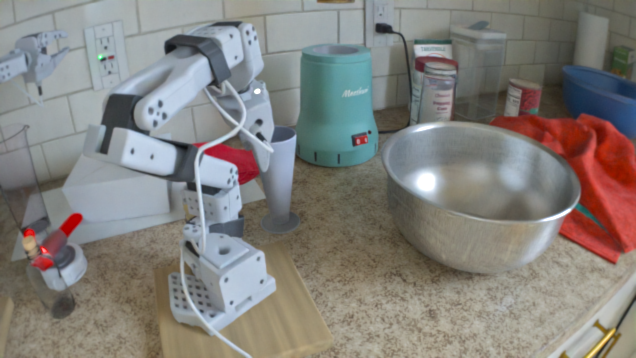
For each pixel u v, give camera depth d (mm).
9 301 357
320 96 611
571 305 369
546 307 373
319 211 551
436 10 833
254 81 417
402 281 428
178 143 287
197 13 634
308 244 490
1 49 493
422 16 826
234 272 327
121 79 622
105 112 259
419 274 437
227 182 357
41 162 616
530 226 339
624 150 523
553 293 389
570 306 368
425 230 389
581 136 566
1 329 316
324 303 404
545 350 329
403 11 801
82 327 358
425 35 853
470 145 541
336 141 632
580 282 398
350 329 373
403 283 426
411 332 365
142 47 619
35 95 561
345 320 383
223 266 327
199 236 361
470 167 552
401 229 432
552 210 444
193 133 734
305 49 630
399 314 387
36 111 574
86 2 537
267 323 359
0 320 325
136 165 253
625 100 642
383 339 360
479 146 537
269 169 467
